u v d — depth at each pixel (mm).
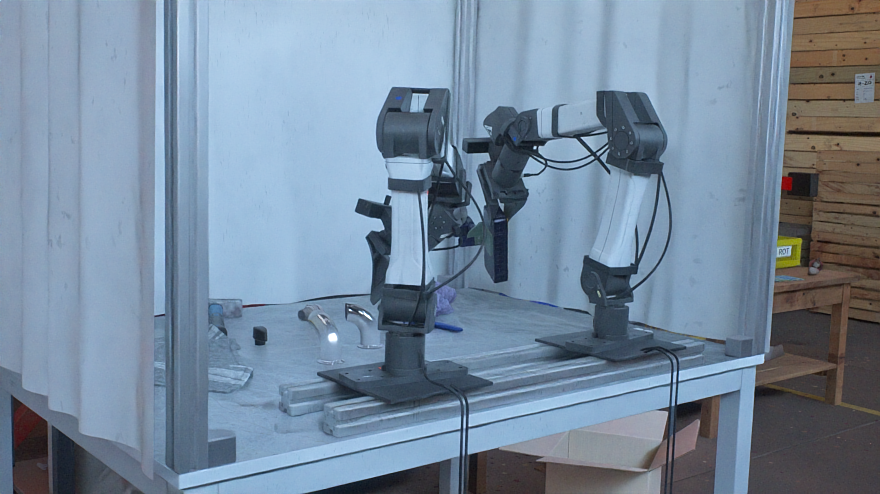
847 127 7480
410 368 1550
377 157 2563
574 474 2959
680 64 2180
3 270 1724
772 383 5161
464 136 2666
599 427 3246
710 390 1949
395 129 1505
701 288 2168
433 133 1493
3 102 1671
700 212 2157
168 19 1206
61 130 1445
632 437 3191
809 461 3953
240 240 2369
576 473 2956
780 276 4562
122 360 1348
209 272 2313
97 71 1319
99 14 1306
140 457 1347
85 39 1329
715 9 2099
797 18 7992
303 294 2475
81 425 1403
